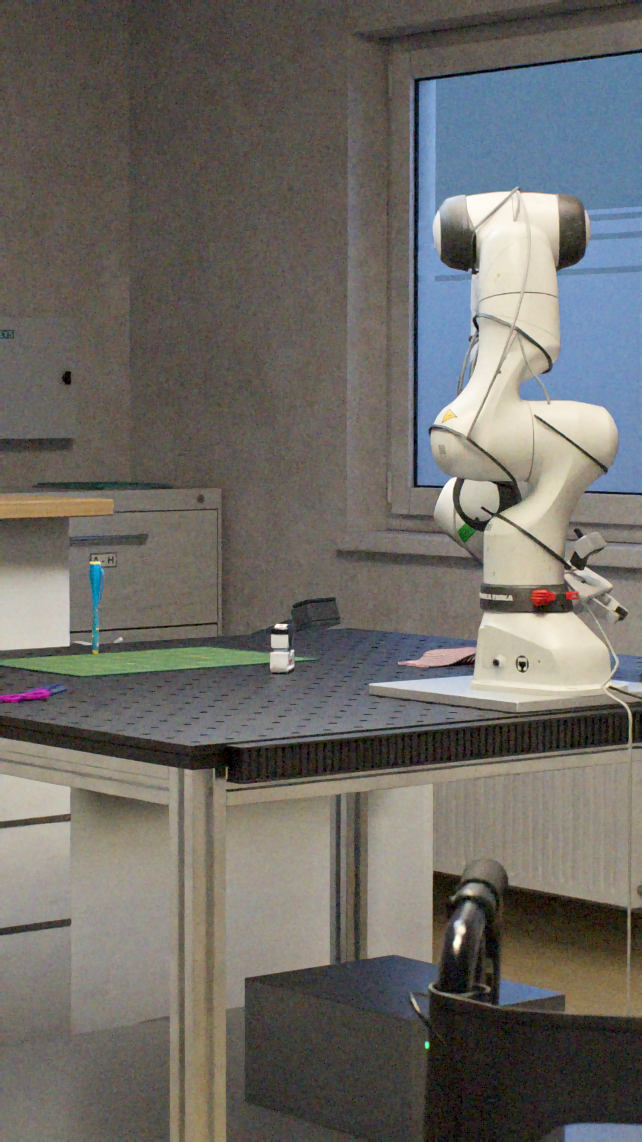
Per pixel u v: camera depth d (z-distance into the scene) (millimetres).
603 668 3818
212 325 7704
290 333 7451
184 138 7769
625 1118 1855
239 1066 4459
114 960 5332
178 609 7584
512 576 3844
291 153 7421
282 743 3399
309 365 7396
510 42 6934
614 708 3786
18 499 5011
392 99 7274
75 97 7842
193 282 7761
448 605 7019
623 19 6672
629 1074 1857
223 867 3403
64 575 5110
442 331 7197
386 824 5661
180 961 3407
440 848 6928
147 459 7952
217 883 3398
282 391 7485
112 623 7448
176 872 3401
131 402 8000
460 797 6866
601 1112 1859
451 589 7009
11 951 5074
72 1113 4163
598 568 6619
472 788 6835
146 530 7505
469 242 3941
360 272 7293
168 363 7862
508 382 3838
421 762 3538
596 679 3805
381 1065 3985
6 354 7632
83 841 5274
